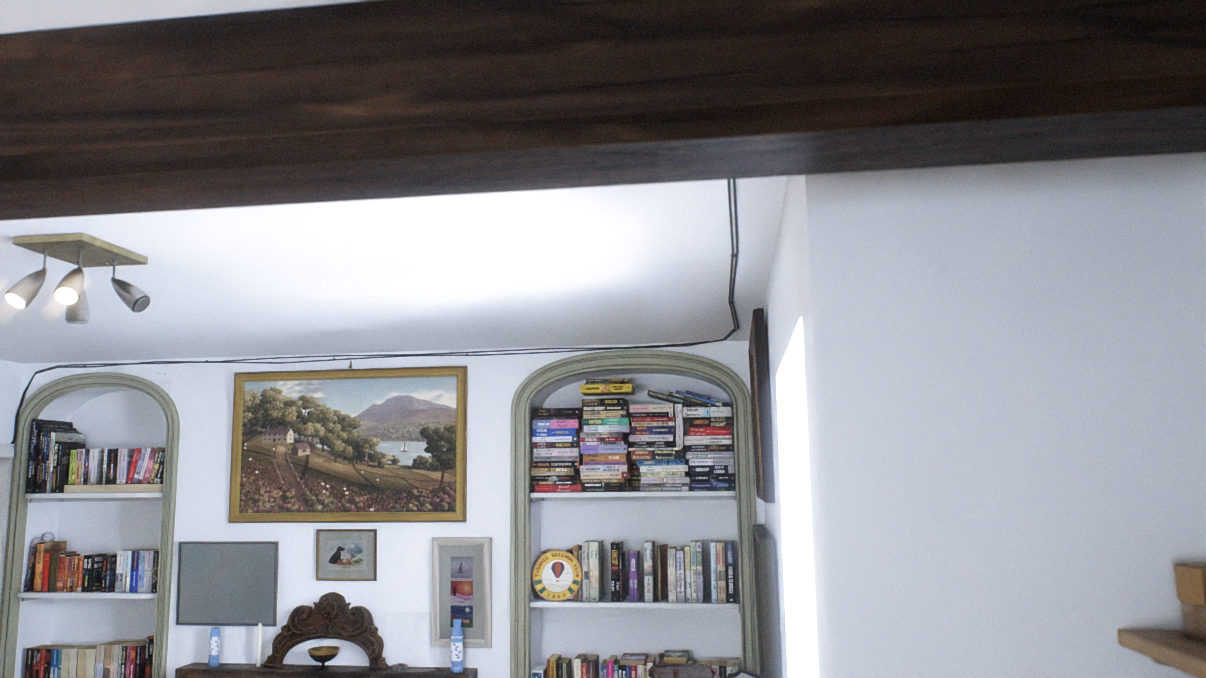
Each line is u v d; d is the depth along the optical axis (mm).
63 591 4556
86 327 3659
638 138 1142
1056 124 1101
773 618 2907
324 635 4203
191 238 2360
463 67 1168
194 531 4437
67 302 2276
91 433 4899
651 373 4501
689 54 1126
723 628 4299
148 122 1223
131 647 4468
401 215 2178
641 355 4221
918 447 1423
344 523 4333
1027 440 1401
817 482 1467
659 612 4352
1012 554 1381
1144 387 1388
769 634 2902
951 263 1456
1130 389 1390
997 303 1437
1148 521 1360
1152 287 1407
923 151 1191
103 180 1266
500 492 4244
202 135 1207
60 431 4728
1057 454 1392
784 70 1105
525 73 1154
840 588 1410
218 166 1223
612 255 2584
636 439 4220
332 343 4140
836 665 1395
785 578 2552
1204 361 1381
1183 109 1059
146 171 1239
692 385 4486
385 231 2314
